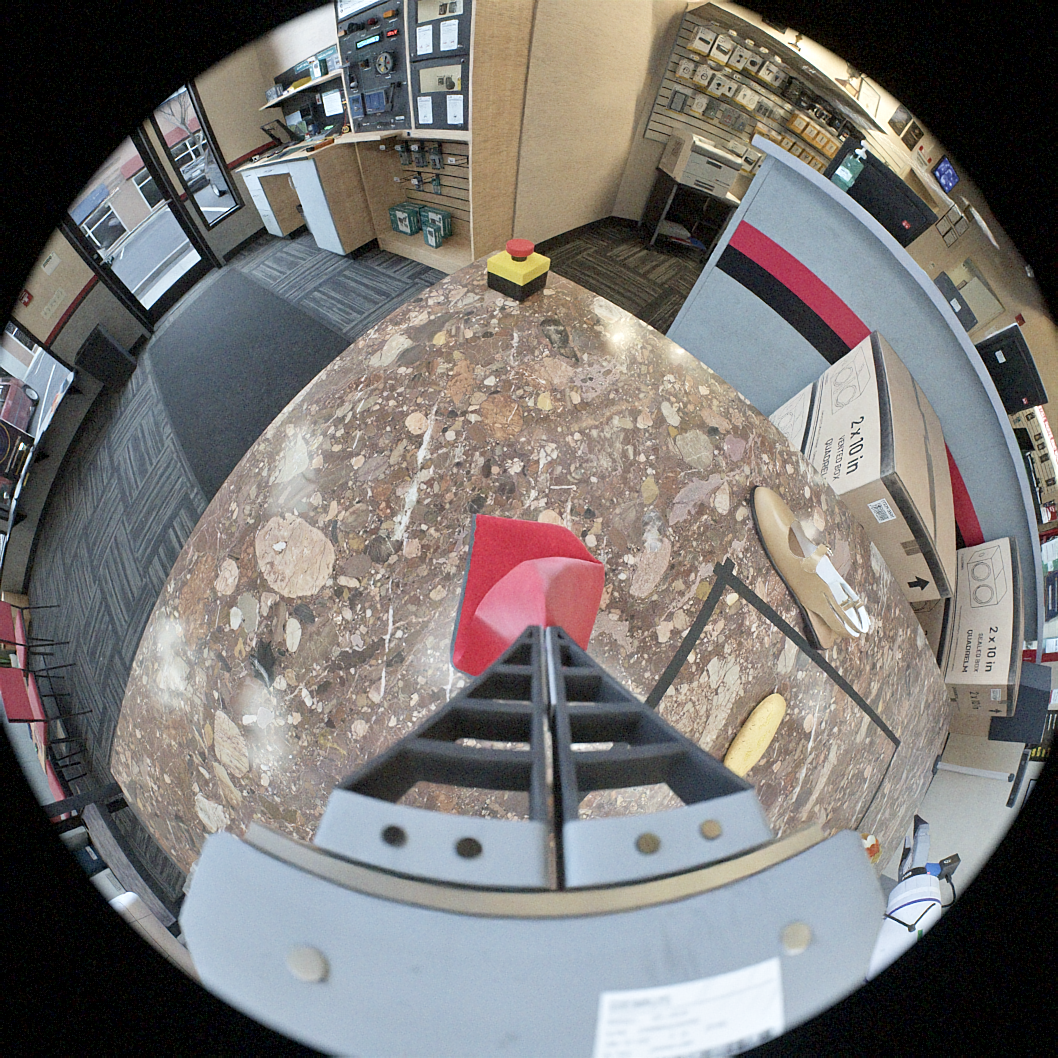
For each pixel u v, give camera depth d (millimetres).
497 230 1266
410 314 382
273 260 1556
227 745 223
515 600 168
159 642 234
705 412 388
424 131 662
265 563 285
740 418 395
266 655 262
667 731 60
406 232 1467
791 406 946
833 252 445
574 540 317
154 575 959
